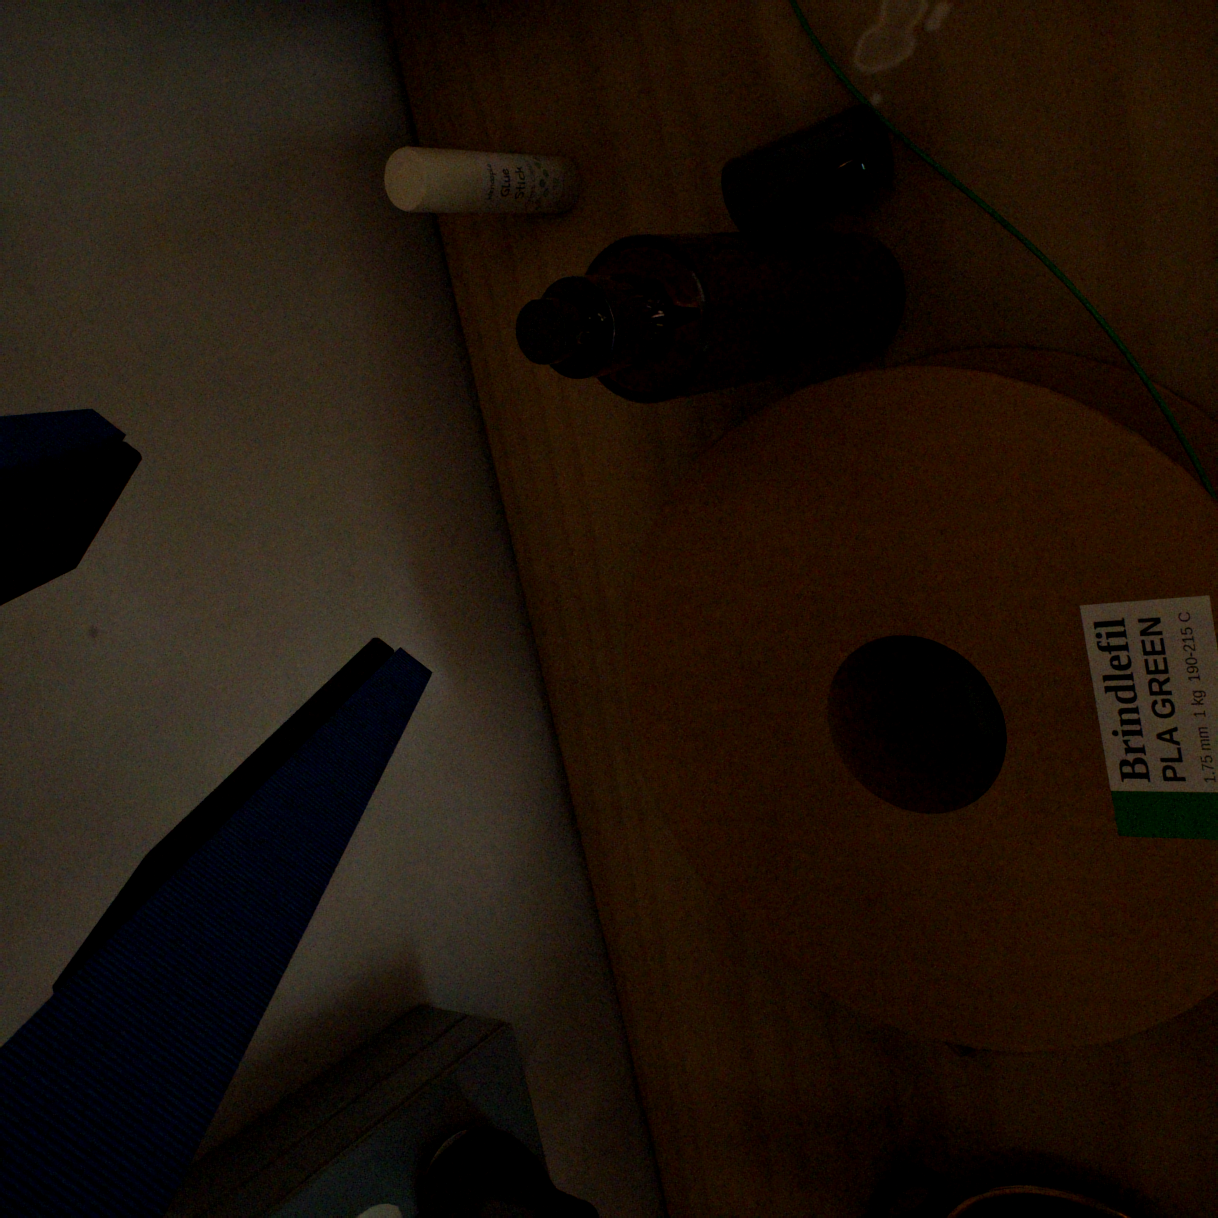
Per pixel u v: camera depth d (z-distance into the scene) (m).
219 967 0.055
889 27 0.362
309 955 0.414
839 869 0.366
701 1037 0.507
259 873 0.061
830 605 0.346
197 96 0.408
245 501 0.410
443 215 0.482
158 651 0.380
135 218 0.386
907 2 0.357
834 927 0.373
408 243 0.479
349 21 0.465
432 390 0.483
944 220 0.366
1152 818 0.306
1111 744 0.308
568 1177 0.505
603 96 0.426
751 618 0.363
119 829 0.365
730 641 0.370
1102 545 0.297
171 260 0.395
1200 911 0.305
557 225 0.451
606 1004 0.534
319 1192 0.351
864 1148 0.471
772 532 0.352
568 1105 0.509
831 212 0.387
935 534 0.322
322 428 0.438
